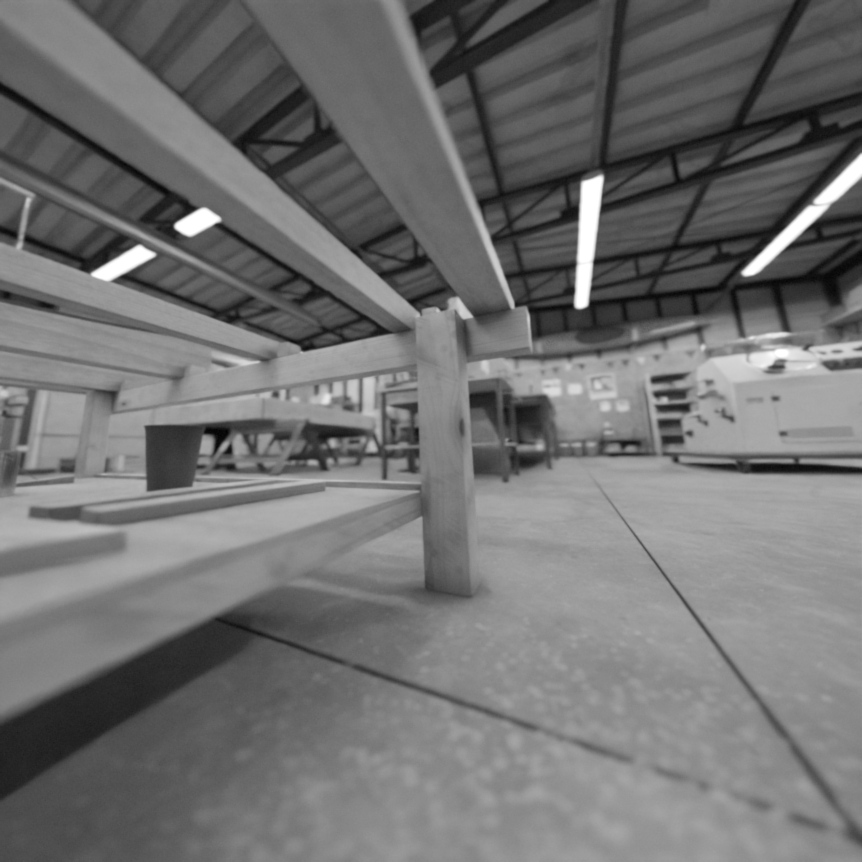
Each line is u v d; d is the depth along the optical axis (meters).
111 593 0.144
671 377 5.068
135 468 4.885
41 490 0.573
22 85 0.175
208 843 0.152
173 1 1.980
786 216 3.463
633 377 5.400
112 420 4.939
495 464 2.255
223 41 2.184
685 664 0.267
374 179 0.241
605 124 2.587
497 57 2.250
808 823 0.157
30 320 0.607
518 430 4.664
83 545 0.182
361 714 0.224
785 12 1.945
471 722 0.216
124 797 0.173
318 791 0.174
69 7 0.173
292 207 0.313
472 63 1.789
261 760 0.192
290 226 0.308
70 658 0.130
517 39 1.688
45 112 2.444
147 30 2.091
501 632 0.320
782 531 0.655
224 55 2.293
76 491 0.543
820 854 0.143
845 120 2.511
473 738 0.203
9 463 0.494
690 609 0.363
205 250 4.123
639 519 0.789
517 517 0.844
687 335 5.229
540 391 6.039
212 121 2.655
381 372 0.578
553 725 0.212
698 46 2.132
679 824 0.155
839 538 0.599
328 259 0.356
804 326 4.627
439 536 0.425
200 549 0.193
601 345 5.474
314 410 3.557
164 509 0.296
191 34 2.156
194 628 0.341
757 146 2.763
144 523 0.272
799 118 2.393
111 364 0.710
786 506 0.905
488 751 0.195
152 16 2.032
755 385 1.984
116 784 0.180
